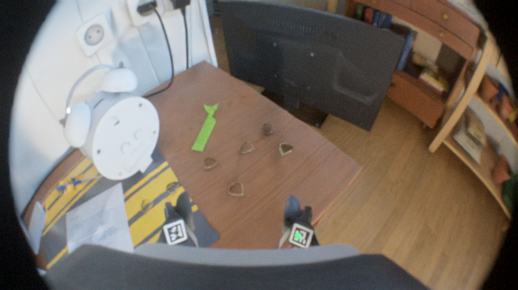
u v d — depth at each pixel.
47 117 0.240
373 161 0.980
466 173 0.870
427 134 1.070
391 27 1.105
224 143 0.295
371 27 0.634
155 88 0.395
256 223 0.226
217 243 0.213
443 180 0.869
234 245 0.211
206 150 0.289
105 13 0.232
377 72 0.763
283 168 0.266
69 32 0.194
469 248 0.600
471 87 0.574
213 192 0.250
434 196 0.824
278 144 0.289
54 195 0.242
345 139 1.071
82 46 0.214
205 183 0.258
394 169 0.943
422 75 0.924
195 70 0.420
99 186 0.256
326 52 0.825
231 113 0.330
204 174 0.266
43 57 0.171
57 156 0.297
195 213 0.233
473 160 0.766
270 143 0.291
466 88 0.620
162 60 0.395
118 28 0.274
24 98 0.166
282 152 0.281
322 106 1.104
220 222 0.227
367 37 0.676
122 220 0.224
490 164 0.729
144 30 0.319
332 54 0.815
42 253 0.166
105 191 0.250
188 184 0.258
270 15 0.849
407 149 1.011
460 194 0.799
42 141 0.248
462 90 0.908
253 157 0.278
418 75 0.995
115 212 0.231
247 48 1.092
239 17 0.946
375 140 1.059
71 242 0.194
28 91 0.171
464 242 0.632
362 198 0.869
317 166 0.265
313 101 1.088
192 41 0.418
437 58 0.951
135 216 0.229
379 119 1.152
